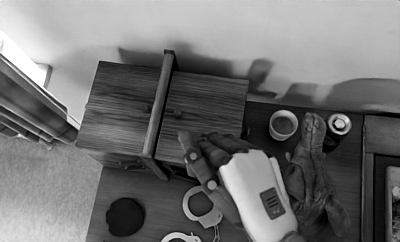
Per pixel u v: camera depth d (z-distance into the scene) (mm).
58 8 691
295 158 673
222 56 769
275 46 701
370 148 866
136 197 867
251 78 847
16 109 719
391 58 680
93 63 900
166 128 709
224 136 590
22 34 812
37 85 839
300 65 756
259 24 642
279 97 924
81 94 1128
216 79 735
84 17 707
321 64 739
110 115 725
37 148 1730
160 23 686
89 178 1668
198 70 849
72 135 934
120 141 707
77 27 747
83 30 755
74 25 741
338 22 603
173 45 757
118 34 748
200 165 522
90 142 710
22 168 1704
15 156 1724
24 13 726
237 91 724
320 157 668
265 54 735
